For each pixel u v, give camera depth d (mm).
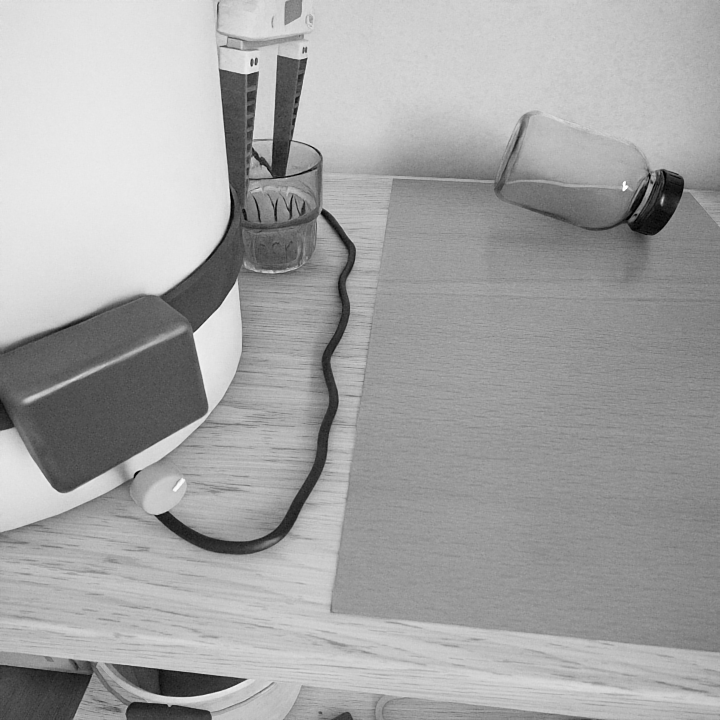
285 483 304
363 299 443
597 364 383
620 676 230
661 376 373
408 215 559
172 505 251
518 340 403
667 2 534
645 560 270
